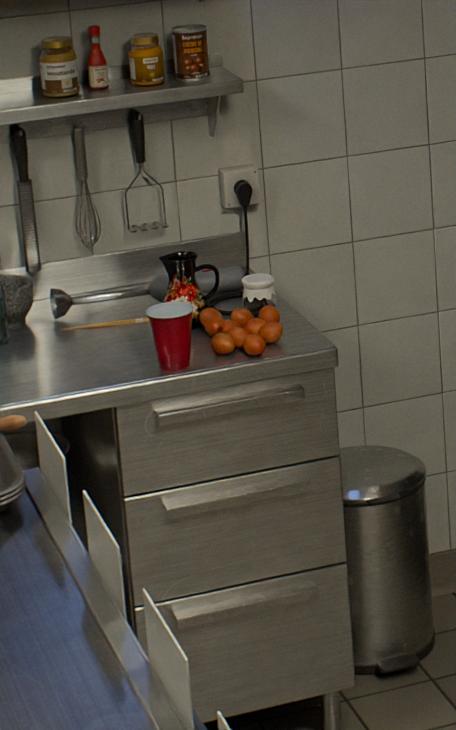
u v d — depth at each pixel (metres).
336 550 4.497
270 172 4.928
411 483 4.887
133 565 4.334
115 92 4.619
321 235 5.009
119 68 4.738
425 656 5.002
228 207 4.860
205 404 4.290
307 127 4.937
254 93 4.871
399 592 4.911
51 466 2.405
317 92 4.927
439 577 5.321
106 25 4.710
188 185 4.861
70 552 2.262
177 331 4.258
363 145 4.998
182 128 4.826
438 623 5.169
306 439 4.414
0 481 2.428
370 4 4.927
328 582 4.506
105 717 1.929
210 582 4.405
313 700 4.838
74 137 4.739
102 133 4.761
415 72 5.006
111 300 4.745
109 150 4.775
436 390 5.211
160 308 4.322
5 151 4.689
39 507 2.380
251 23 4.833
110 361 4.360
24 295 4.562
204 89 4.657
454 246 5.143
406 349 5.156
